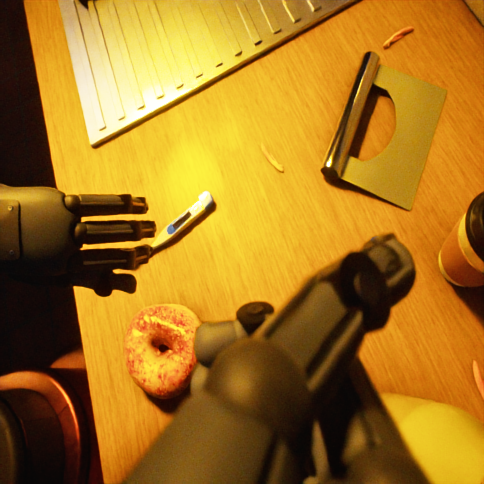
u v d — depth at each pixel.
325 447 0.061
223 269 0.412
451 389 0.336
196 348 0.094
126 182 0.474
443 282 0.365
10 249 0.220
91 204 0.242
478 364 0.338
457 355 0.343
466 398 0.332
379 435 0.055
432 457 0.181
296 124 0.452
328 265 0.069
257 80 0.484
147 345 0.374
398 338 0.357
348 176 0.406
